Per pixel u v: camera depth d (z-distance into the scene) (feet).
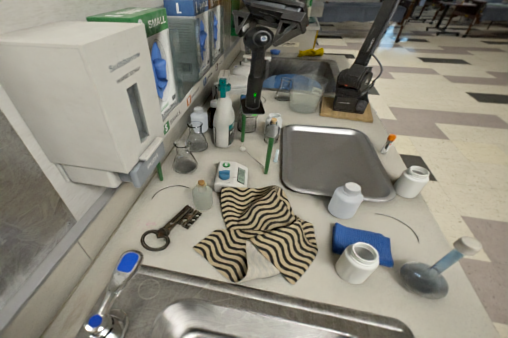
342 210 1.736
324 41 17.217
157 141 1.326
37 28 0.998
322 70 5.022
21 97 0.965
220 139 2.477
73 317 1.315
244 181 2.055
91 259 1.552
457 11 18.862
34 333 1.204
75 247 1.389
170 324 1.436
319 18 16.770
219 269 1.513
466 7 17.970
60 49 0.789
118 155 1.070
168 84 1.738
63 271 1.328
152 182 2.152
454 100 9.350
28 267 1.190
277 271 1.471
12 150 1.027
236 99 2.774
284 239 1.557
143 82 1.150
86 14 1.294
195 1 1.982
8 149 1.011
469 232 4.670
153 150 1.265
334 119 3.032
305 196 2.005
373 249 1.363
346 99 3.000
